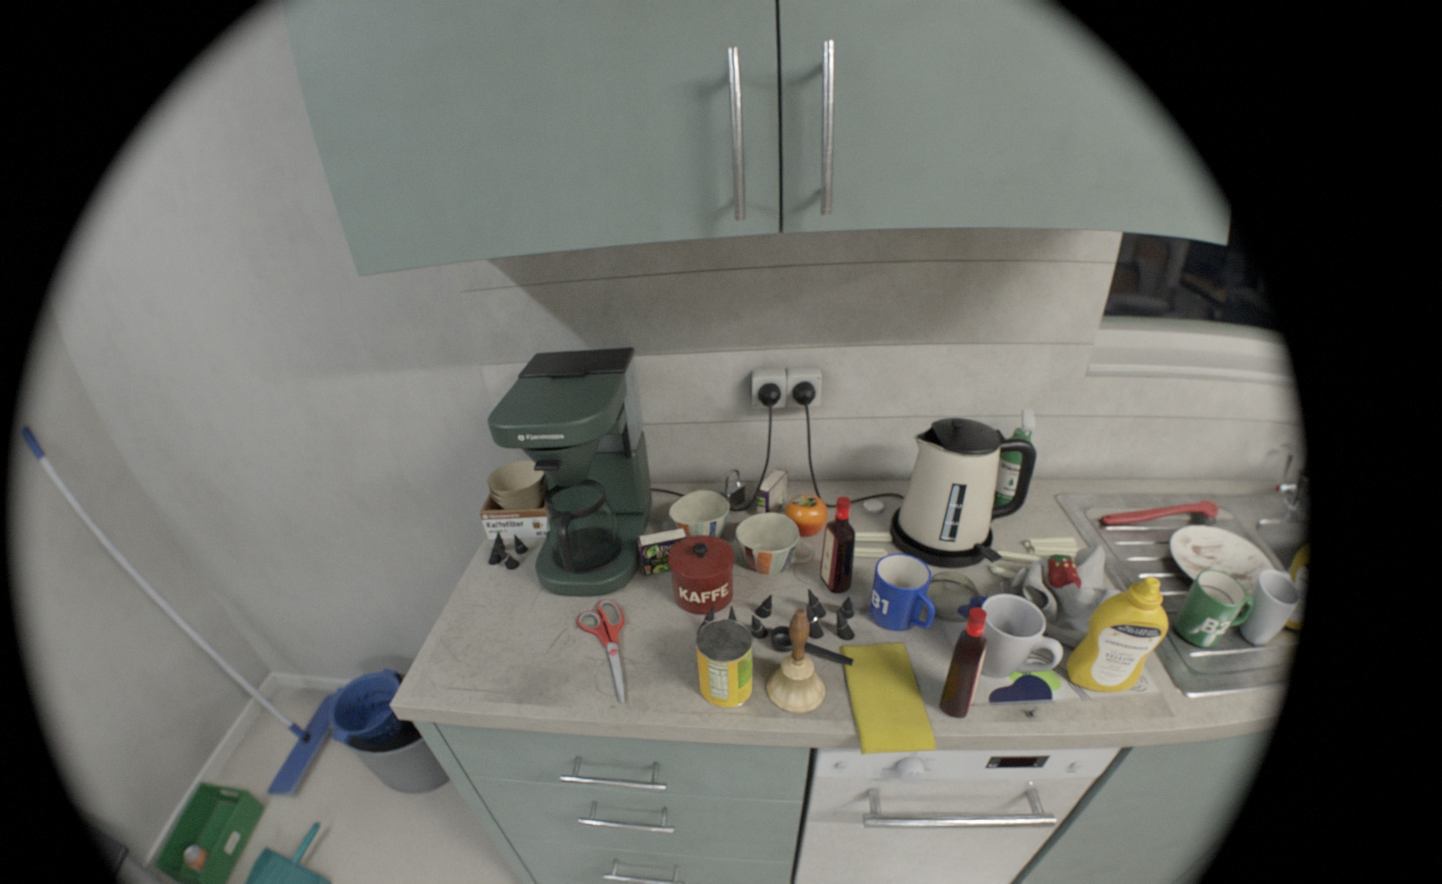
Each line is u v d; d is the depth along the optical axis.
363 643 1.827
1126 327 1.046
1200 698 0.692
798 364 1.072
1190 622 0.760
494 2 0.535
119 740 1.412
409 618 1.710
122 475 1.470
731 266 0.981
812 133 0.582
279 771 1.734
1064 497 1.083
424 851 1.522
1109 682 0.712
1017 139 0.550
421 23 0.552
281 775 1.715
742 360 1.082
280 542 1.586
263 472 1.429
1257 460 1.029
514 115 0.606
